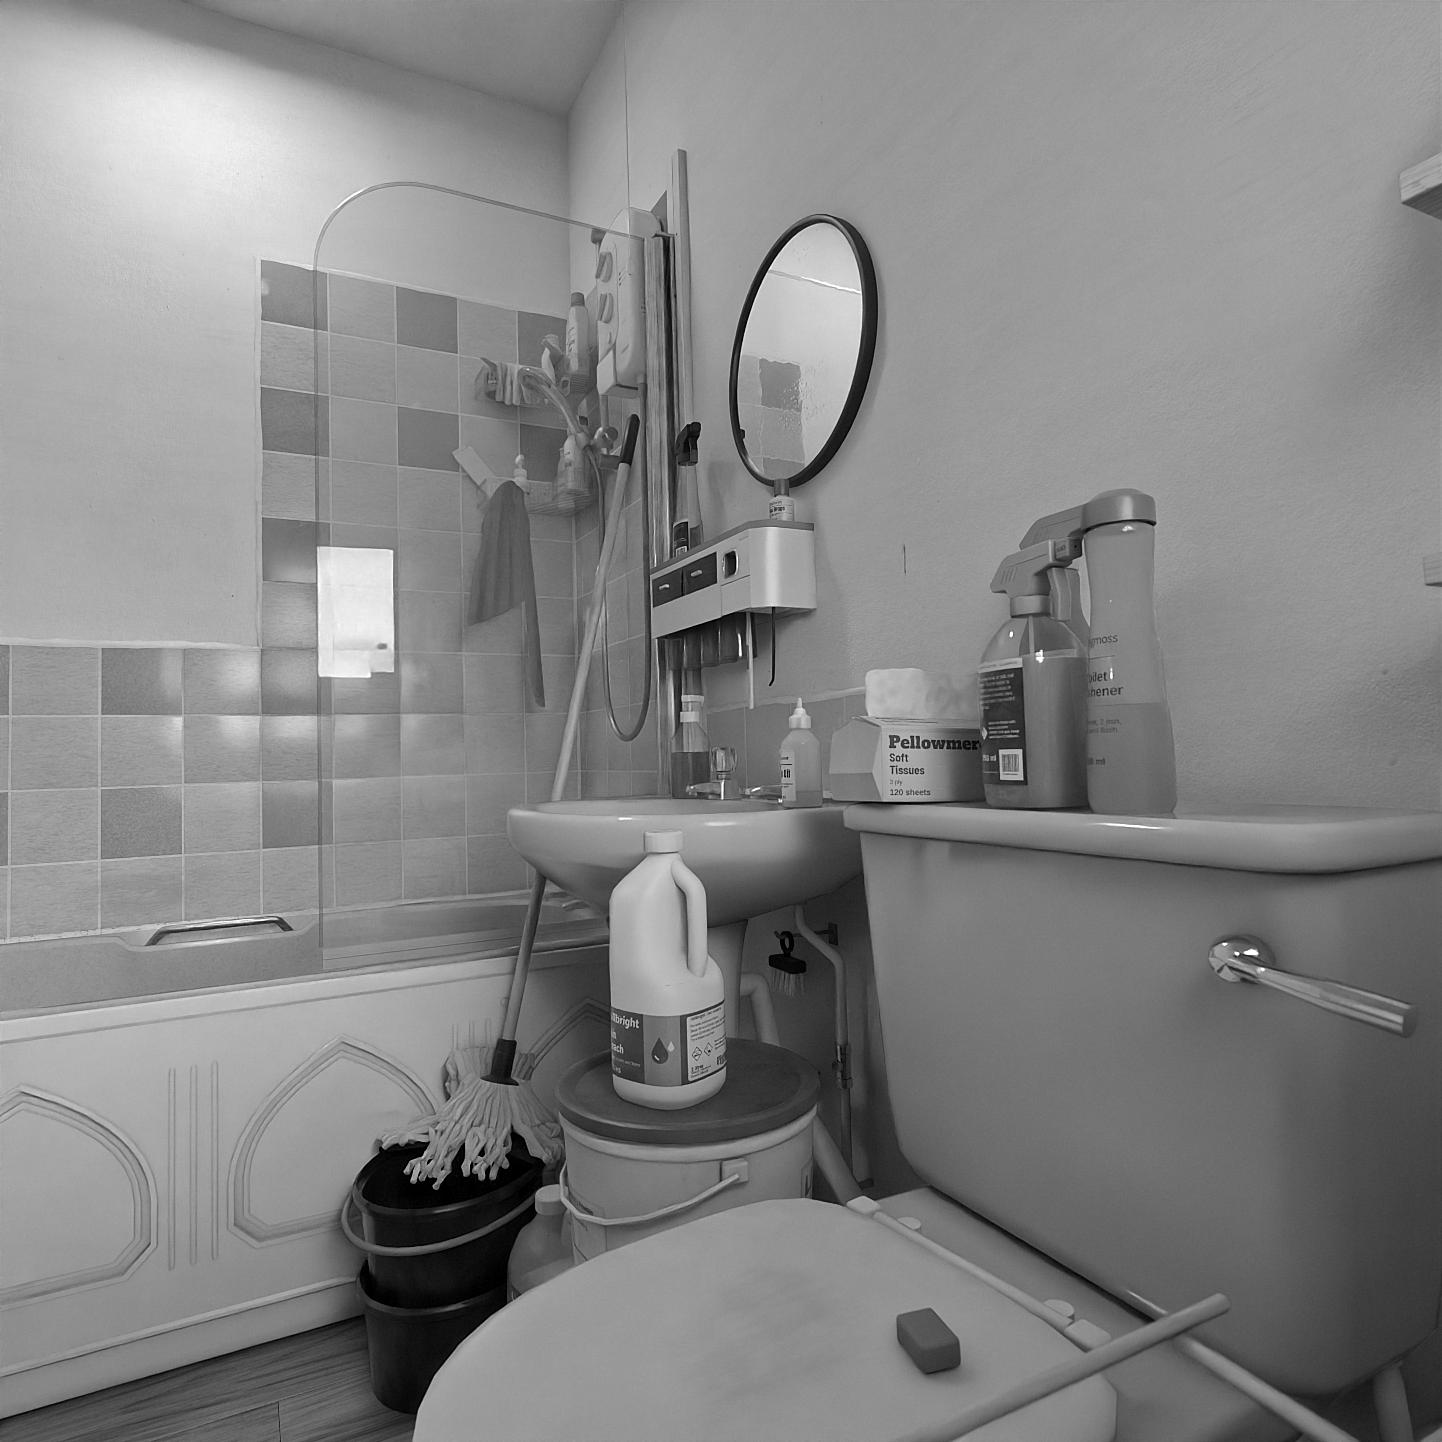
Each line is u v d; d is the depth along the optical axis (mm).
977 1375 599
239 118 2155
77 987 1868
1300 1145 602
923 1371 598
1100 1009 731
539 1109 1480
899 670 1007
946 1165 907
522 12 2169
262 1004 1440
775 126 1556
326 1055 1487
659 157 1981
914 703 1003
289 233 2191
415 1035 1544
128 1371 1346
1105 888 720
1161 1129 687
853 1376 599
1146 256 925
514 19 2189
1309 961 596
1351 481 756
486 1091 1464
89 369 1992
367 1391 1316
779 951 1555
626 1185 919
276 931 2069
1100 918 726
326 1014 1484
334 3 2130
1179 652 893
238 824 2067
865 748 958
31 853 1894
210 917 2033
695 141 1826
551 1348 639
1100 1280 753
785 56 1527
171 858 2006
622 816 1131
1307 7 787
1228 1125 640
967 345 1150
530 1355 632
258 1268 1421
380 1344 1280
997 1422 559
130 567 2006
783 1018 1544
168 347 2063
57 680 1930
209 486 2084
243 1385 1338
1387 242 732
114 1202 1343
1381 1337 622
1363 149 748
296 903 2112
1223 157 853
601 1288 710
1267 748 818
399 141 2320
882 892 972
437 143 2364
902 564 1264
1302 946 597
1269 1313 622
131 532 2011
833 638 1410
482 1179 1335
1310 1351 608
